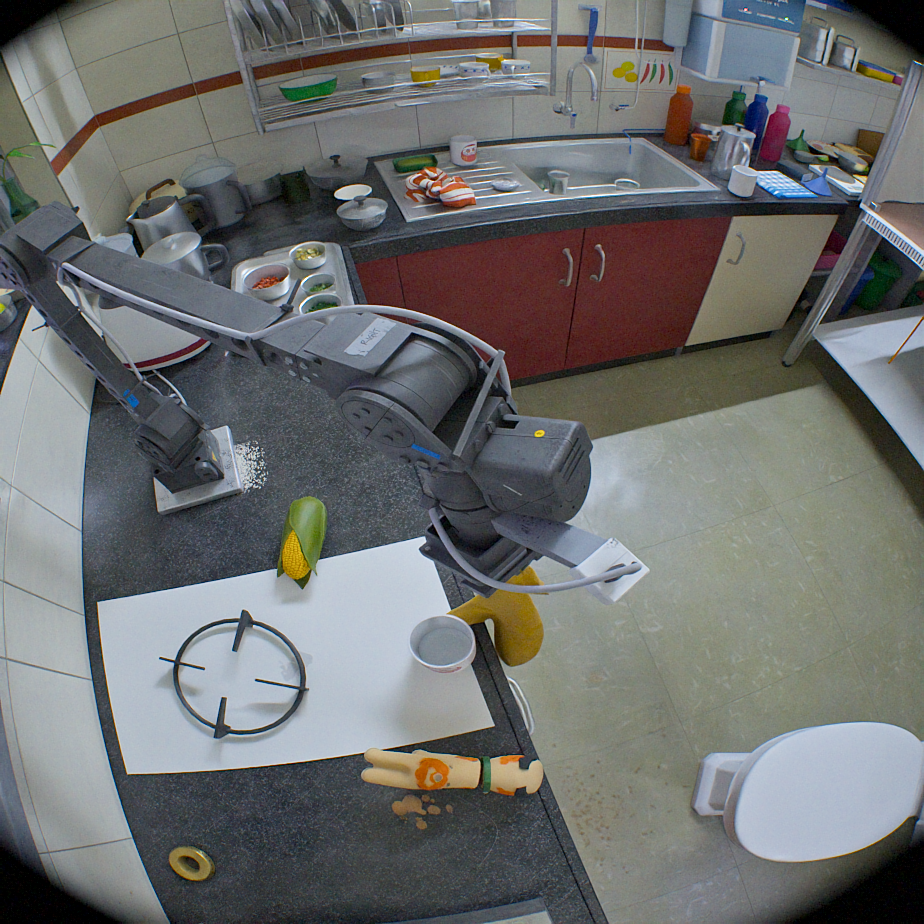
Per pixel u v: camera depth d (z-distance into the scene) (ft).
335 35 3.064
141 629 2.383
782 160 5.187
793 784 2.680
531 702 4.554
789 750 2.847
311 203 4.559
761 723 4.198
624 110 5.104
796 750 2.837
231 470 2.857
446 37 3.937
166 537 2.696
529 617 1.851
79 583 2.495
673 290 5.561
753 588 5.033
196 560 2.617
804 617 4.786
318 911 1.548
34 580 2.101
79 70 3.067
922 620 4.544
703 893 3.152
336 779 1.978
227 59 3.586
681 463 5.933
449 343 1.095
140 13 2.777
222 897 1.555
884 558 5.047
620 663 4.716
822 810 2.502
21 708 1.583
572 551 1.163
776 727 4.149
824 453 5.902
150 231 3.687
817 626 4.709
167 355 3.271
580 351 6.177
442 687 2.222
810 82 4.753
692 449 6.031
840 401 6.348
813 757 2.778
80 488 2.842
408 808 1.893
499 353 1.152
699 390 6.518
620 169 5.567
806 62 3.968
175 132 4.134
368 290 4.606
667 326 6.131
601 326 5.854
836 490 5.602
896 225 4.001
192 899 1.526
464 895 1.616
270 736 2.087
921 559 4.972
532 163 5.303
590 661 4.751
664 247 4.931
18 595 1.931
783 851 2.359
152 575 2.568
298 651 2.331
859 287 6.691
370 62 4.047
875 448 5.897
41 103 2.564
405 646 2.339
